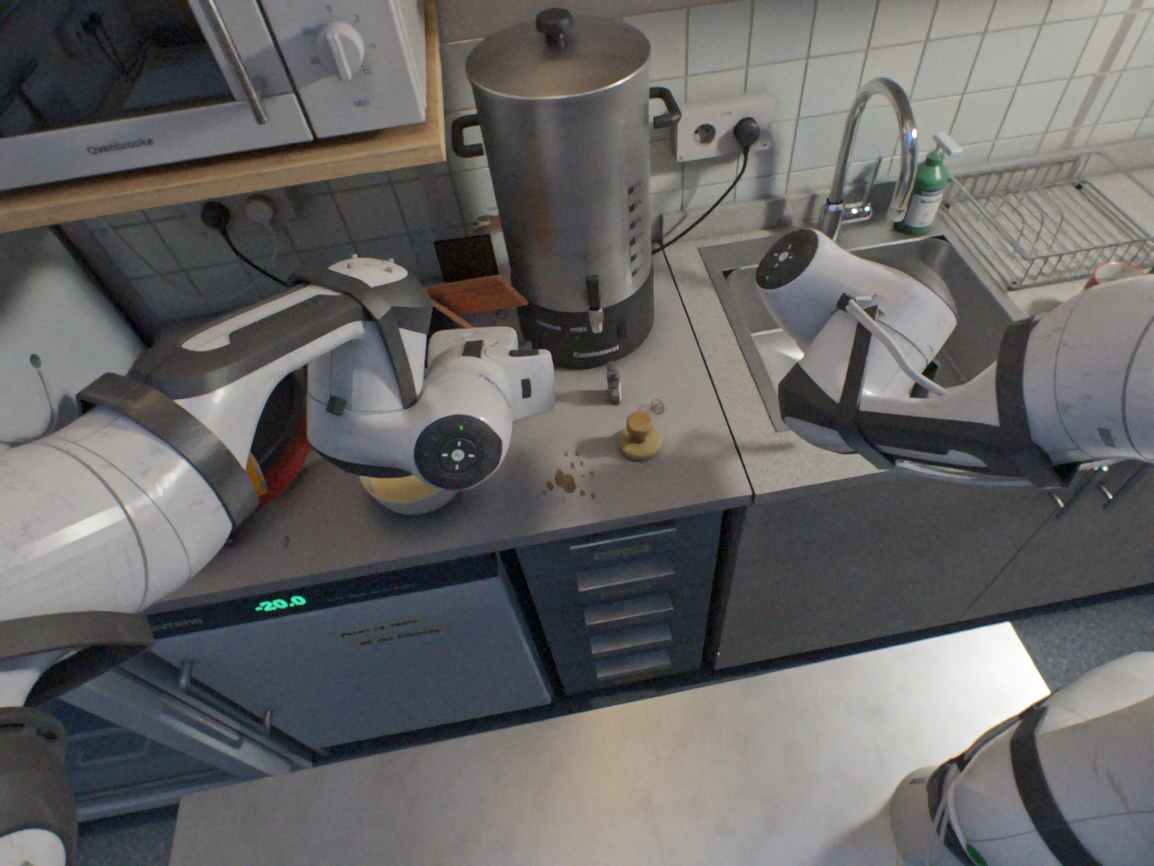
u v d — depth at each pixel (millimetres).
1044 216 1251
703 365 1097
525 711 1658
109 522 340
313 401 563
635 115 823
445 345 743
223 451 397
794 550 1158
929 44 1092
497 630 1178
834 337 599
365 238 1196
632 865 816
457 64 998
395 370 546
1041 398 413
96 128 632
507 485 979
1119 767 452
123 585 348
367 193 1131
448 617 1107
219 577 920
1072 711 545
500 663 1299
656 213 1257
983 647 945
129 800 1421
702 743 895
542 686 1442
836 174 1156
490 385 598
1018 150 1280
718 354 1109
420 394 600
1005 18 1079
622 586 1111
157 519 362
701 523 1060
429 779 892
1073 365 394
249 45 601
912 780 826
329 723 1400
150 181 678
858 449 563
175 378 388
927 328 577
